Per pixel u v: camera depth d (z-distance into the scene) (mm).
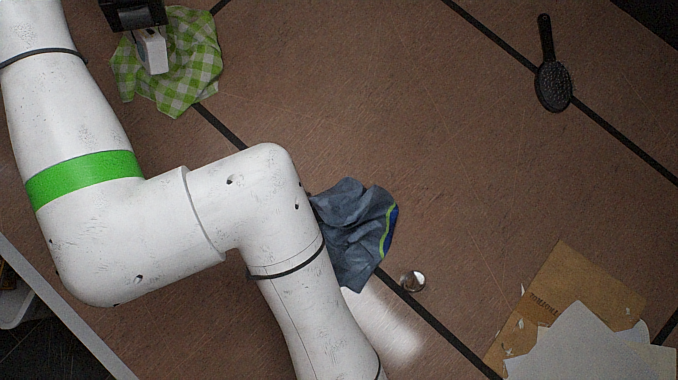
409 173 1016
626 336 943
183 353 935
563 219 997
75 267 509
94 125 536
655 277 973
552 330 944
